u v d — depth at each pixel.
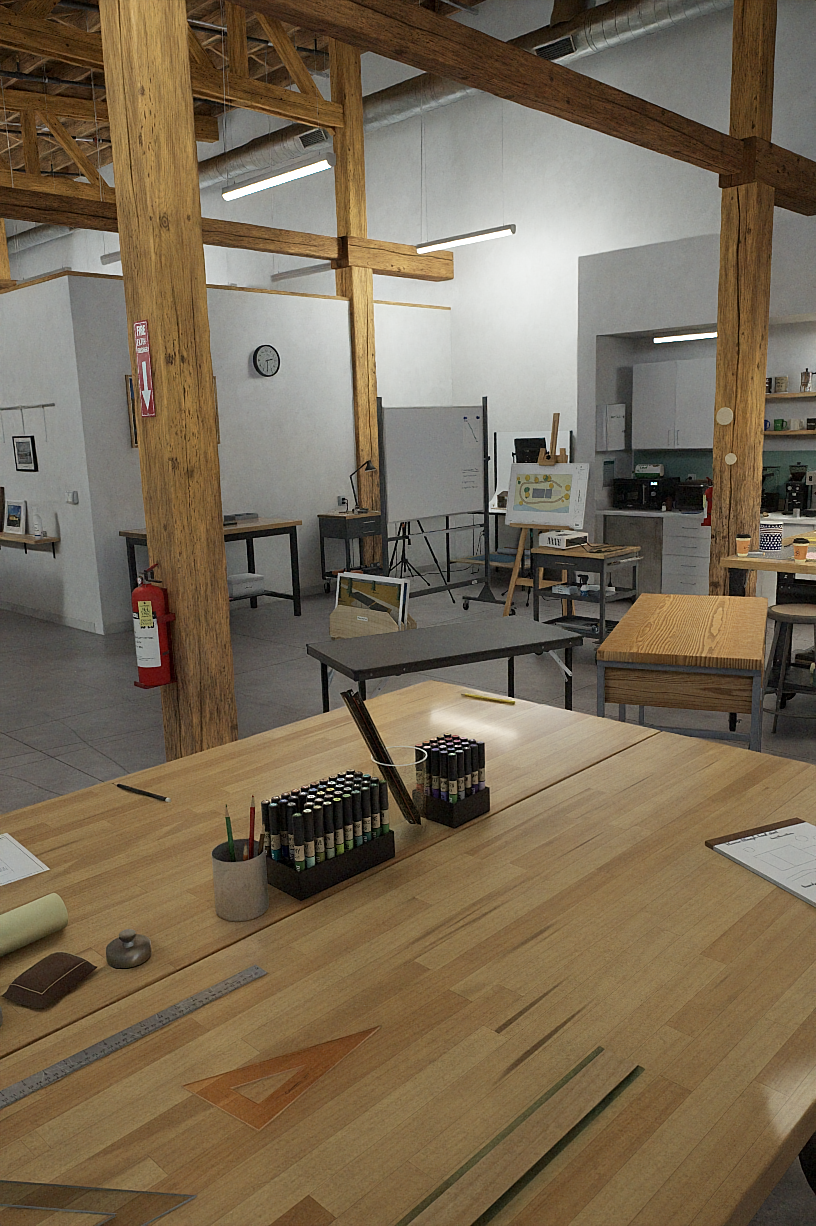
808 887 1.486
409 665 4.104
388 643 4.464
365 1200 0.925
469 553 11.301
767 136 6.793
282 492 9.452
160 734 5.462
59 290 7.756
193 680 3.811
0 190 7.197
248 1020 1.213
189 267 3.573
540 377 10.165
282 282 12.838
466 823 1.787
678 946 1.349
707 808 1.818
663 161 8.800
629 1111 1.031
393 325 10.267
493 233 8.924
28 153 11.473
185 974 1.321
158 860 1.676
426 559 11.098
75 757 5.121
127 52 3.354
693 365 8.337
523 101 5.084
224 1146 1.001
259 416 9.140
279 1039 1.173
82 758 5.101
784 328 8.055
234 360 8.858
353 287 9.712
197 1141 1.009
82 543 8.224
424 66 4.539
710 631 3.234
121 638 8.070
